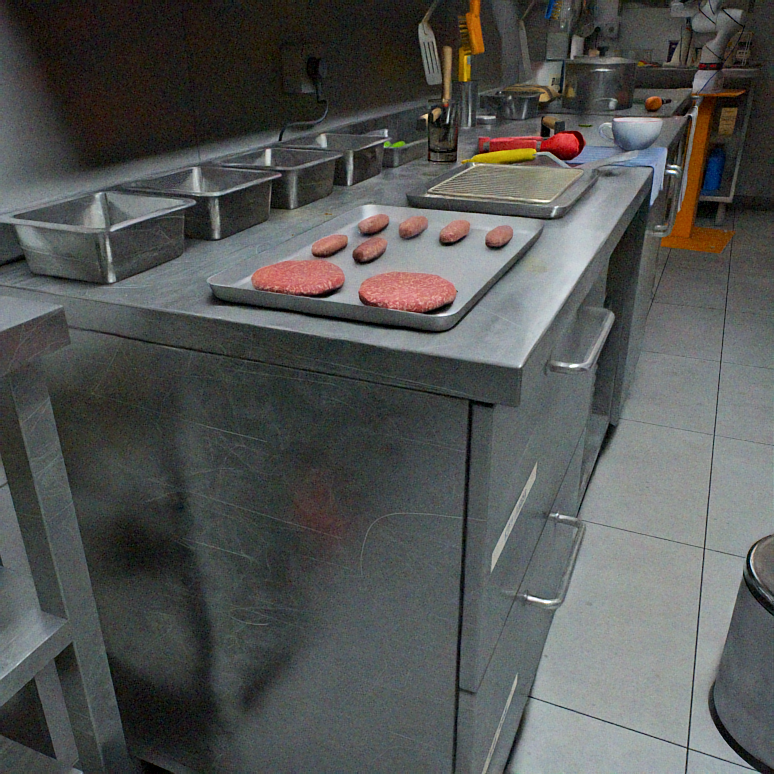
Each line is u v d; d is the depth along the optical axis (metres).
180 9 1.133
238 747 1.014
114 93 1.040
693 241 4.272
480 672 0.803
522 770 1.277
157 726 1.075
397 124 1.874
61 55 0.950
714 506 1.965
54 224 0.803
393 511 0.740
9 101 0.894
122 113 1.060
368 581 0.792
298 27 1.436
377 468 0.726
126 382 0.818
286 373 0.724
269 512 0.810
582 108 2.404
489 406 0.654
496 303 0.763
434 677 0.810
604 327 0.954
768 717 1.236
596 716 1.375
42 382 0.725
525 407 0.786
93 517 0.938
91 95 1.004
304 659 0.886
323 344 0.693
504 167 1.358
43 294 0.814
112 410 0.845
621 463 2.159
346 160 1.294
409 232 0.970
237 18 1.261
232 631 0.919
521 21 2.070
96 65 1.004
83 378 0.843
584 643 1.535
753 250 4.142
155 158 1.136
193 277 0.849
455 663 0.790
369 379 0.688
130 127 1.078
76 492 0.932
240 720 0.987
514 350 0.653
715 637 1.549
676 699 1.409
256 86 1.343
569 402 1.092
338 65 1.602
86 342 0.817
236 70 1.282
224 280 0.801
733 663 1.294
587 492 2.027
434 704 0.827
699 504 1.974
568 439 1.152
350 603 0.817
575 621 1.591
